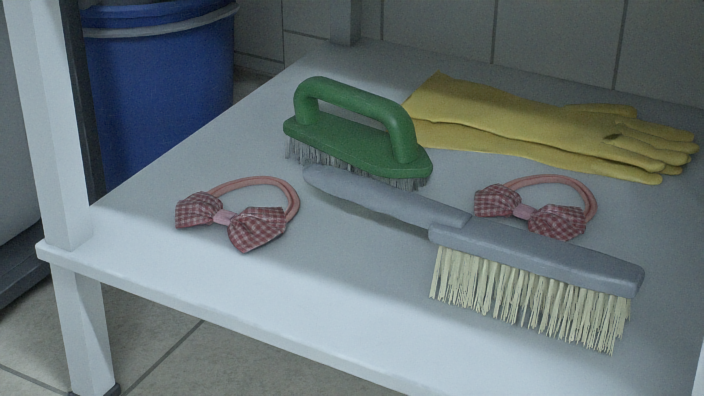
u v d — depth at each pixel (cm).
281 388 97.7
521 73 115.1
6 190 106.5
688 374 72.1
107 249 85.2
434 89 107.9
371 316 77.7
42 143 79.8
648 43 111.5
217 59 120.5
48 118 78.0
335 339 75.3
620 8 111.2
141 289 81.6
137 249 85.3
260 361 101.1
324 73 115.0
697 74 110.5
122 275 82.2
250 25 137.8
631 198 92.3
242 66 141.9
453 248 77.3
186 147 100.3
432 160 98.2
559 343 75.0
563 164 97.1
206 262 83.7
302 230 87.7
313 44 133.8
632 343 75.0
